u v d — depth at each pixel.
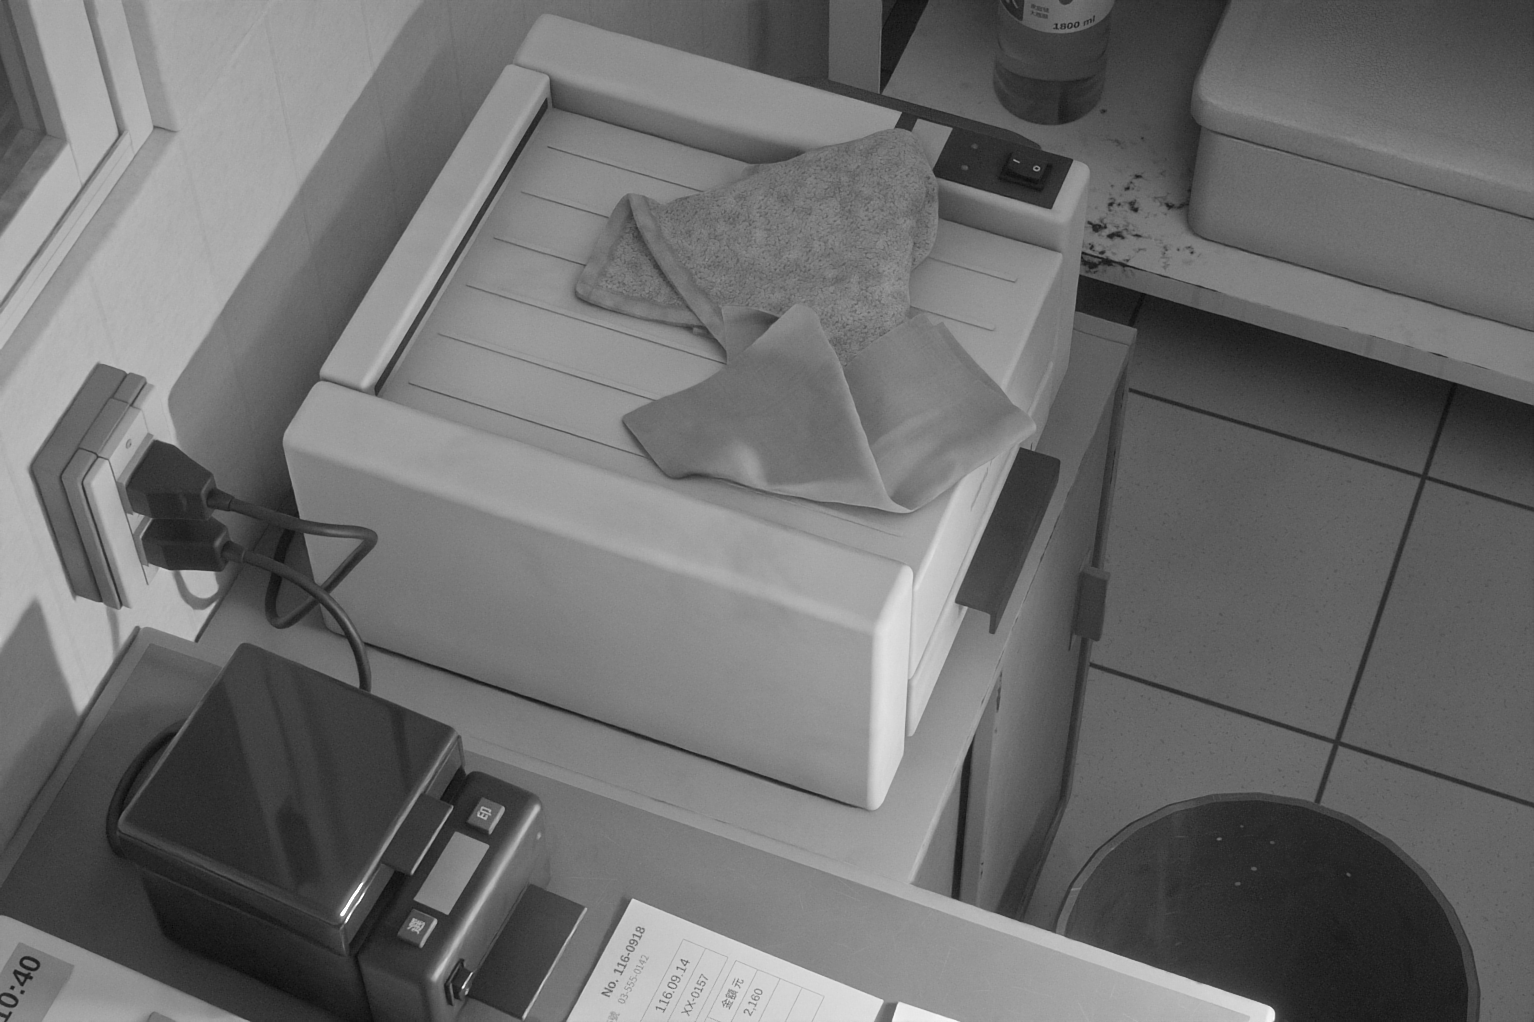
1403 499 2.695
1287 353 2.794
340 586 1.767
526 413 1.708
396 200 1.928
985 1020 1.585
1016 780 2.109
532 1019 1.587
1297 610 2.626
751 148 1.810
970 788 1.999
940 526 1.660
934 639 1.734
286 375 1.842
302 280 1.822
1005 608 1.834
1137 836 2.174
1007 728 1.978
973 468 1.674
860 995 1.593
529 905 1.582
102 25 1.520
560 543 1.637
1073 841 2.493
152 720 1.698
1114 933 2.245
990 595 1.758
